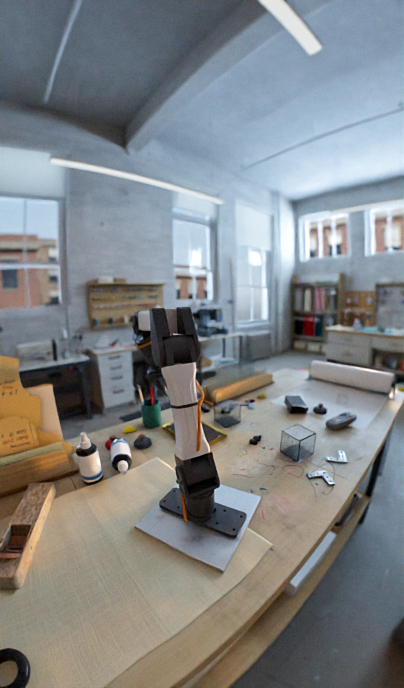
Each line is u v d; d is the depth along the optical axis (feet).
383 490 5.047
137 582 1.139
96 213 10.288
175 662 0.727
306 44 3.086
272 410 3.502
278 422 3.134
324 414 3.270
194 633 0.869
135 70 6.724
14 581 0.944
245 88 7.937
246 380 4.263
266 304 20.317
